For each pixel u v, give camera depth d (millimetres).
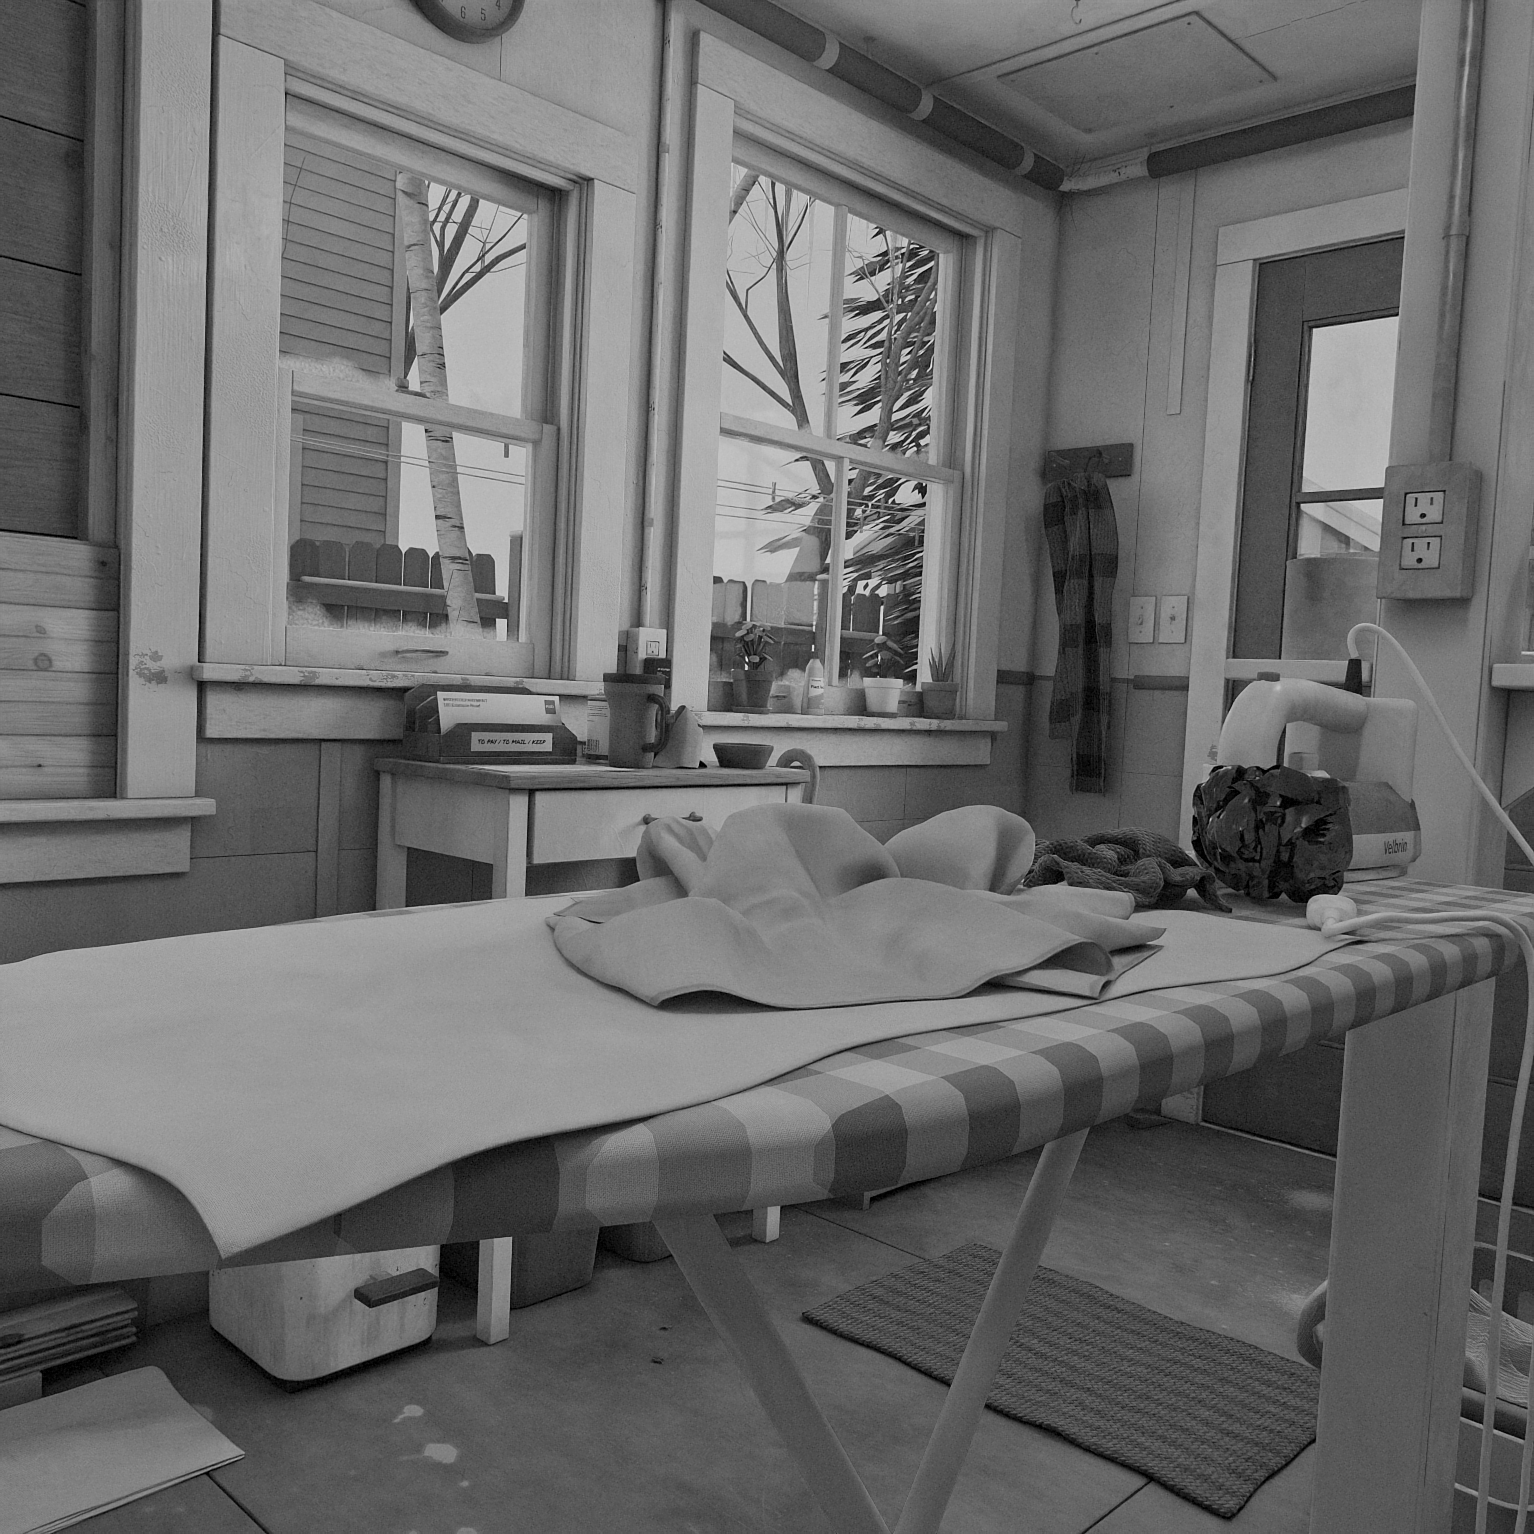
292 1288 1874
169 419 1970
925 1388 1992
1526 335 1177
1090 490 3387
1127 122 3233
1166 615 3375
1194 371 3323
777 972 561
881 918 617
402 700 2279
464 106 2273
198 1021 449
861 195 3136
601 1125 364
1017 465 3526
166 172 1941
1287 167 3160
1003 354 3412
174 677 2003
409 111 2222
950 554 3410
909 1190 2791
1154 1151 3112
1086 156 3462
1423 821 1211
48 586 1891
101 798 1963
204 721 2047
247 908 2131
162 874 2032
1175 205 3353
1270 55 2887
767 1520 1657
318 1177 324
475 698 2240
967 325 3421
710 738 2793
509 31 2348
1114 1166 2997
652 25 2569
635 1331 2126
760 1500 1697
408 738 2223
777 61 2807
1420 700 1211
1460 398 1186
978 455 3403
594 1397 1924
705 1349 2079
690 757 2331
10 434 1898
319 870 2208
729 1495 1705
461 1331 2100
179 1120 350
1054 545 3491
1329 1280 1275
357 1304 1930
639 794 2183
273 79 2041
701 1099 388
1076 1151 874
